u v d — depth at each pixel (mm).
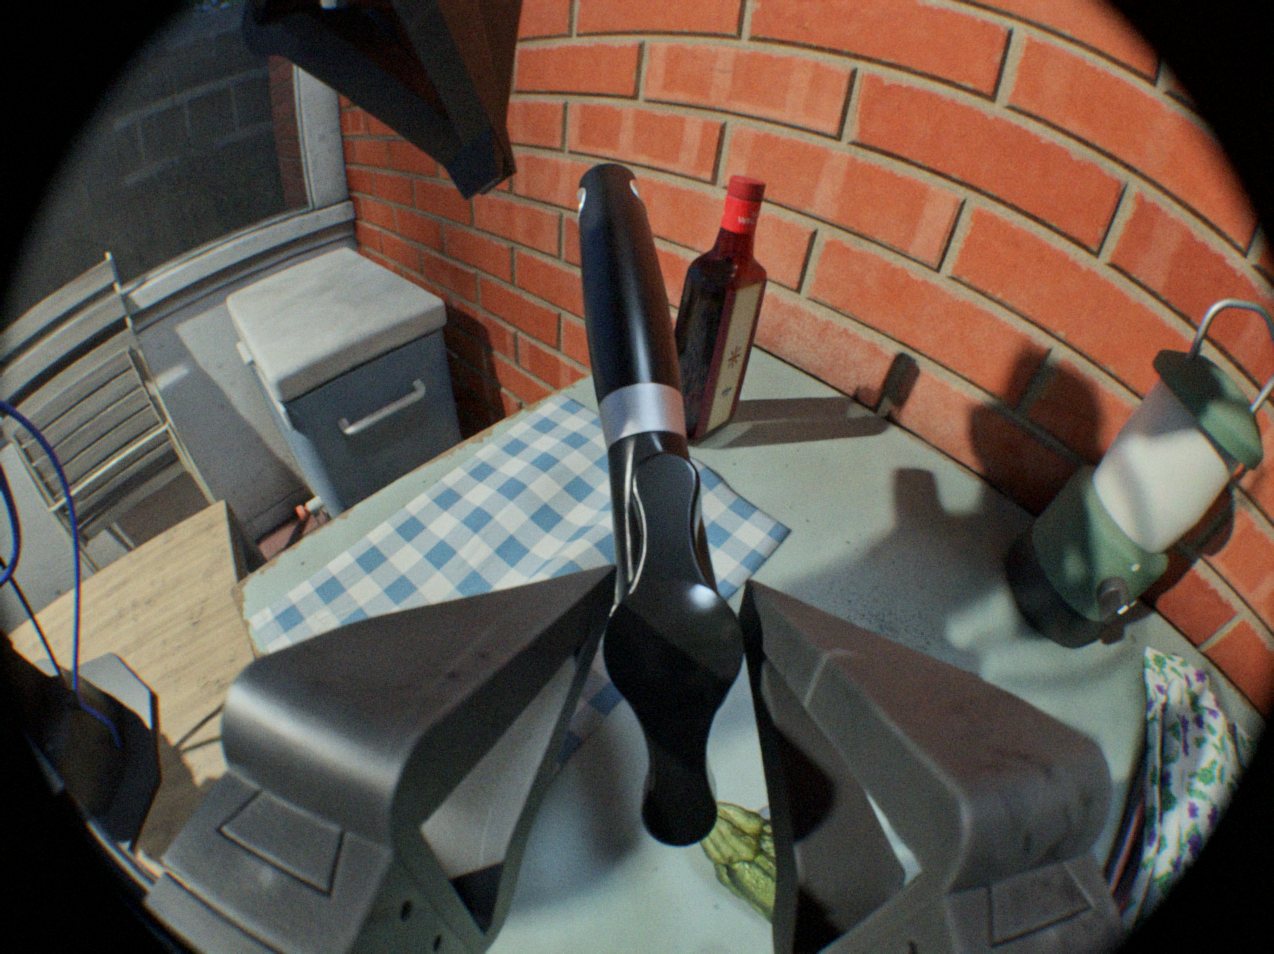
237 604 206
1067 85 157
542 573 226
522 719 70
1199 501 144
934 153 252
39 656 216
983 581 274
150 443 716
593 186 149
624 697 79
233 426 970
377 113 70
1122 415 241
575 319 614
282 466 1155
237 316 635
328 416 621
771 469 328
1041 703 210
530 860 153
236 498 1064
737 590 257
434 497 277
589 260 138
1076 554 214
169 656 285
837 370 405
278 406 567
